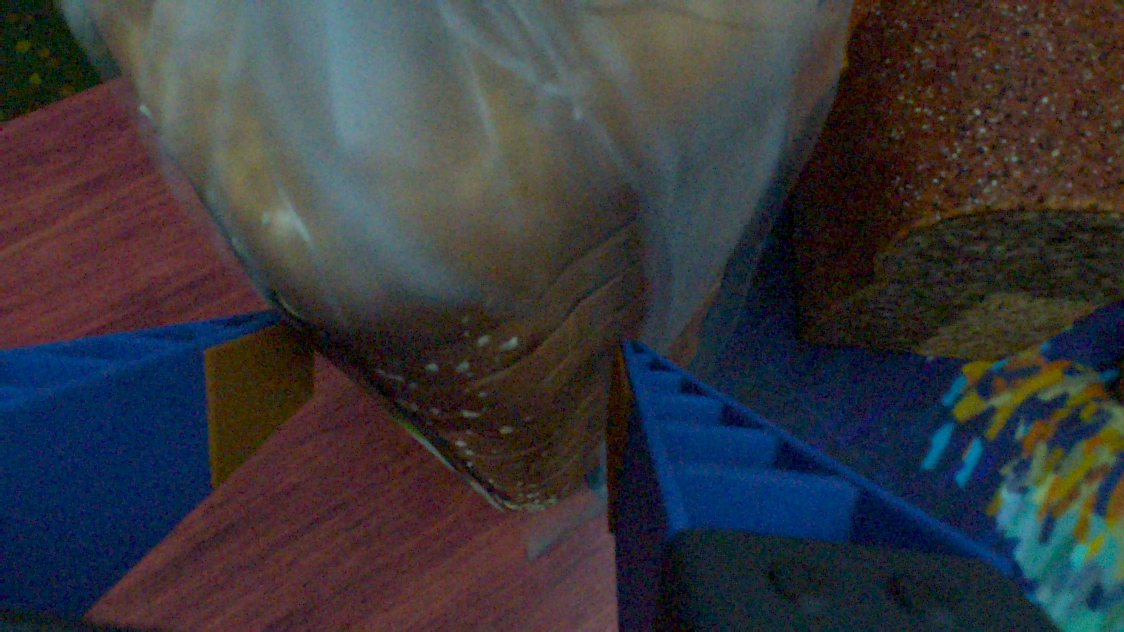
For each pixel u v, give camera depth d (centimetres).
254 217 7.1
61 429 6.4
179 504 8.5
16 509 6.0
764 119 8.4
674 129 7.9
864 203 25.6
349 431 30.2
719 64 7.9
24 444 6.0
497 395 10.1
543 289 8.2
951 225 21.3
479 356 8.6
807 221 31.9
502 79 7.1
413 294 7.0
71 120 39.2
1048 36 21.8
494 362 9.0
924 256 23.3
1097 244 21.4
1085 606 26.3
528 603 26.7
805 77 34.8
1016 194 20.2
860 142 25.9
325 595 26.9
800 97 35.2
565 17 7.4
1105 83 21.1
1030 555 27.2
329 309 7.1
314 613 26.6
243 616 26.6
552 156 7.2
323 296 7.0
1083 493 28.3
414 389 9.4
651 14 7.5
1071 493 28.3
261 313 11.1
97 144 38.3
